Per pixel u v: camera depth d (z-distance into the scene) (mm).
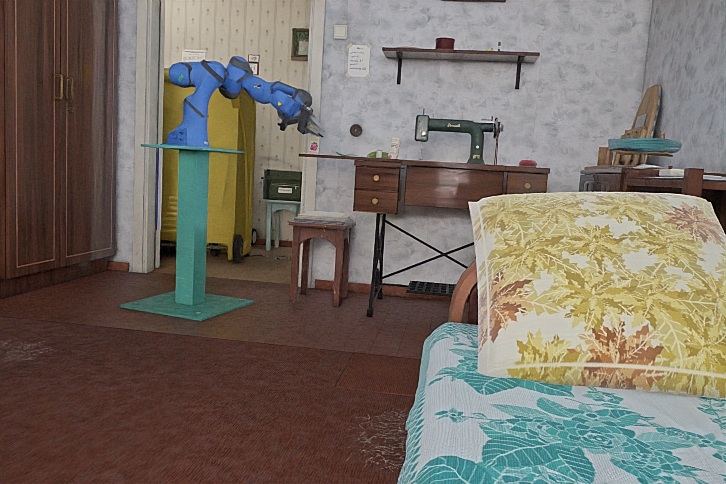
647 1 3155
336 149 3473
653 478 565
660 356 785
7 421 1558
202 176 2875
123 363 2051
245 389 1883
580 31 3218
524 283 874
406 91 3382
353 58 3403
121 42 3590
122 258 3737
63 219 3179
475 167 2815
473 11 3285
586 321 814
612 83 3222
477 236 1041
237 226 4331
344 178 3485
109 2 3436
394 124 3411
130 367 2016
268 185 4987
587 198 1008
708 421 719
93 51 3323
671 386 792
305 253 3345
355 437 1591
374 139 3436
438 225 3436
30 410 1633
